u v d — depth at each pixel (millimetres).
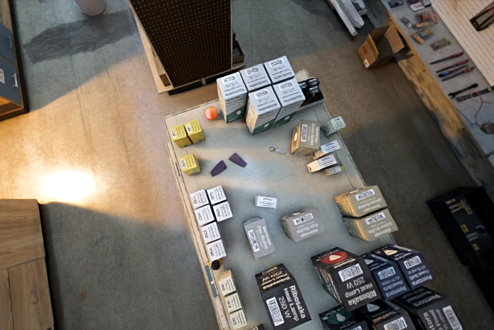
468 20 1602
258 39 2042
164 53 1400
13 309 1211
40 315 1340
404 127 1819
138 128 1835
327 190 859
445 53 1677
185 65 1583
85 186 1719
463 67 1636
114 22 2102
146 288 1541
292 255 802
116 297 1528
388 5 1793
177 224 1644
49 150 1794
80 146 1800
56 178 1737
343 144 902
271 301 621
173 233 1629
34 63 1997
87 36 2065
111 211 1671
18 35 2074
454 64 1639
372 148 1777
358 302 619
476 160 1637
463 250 1517
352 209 743
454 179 1711
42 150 1794
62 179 1734
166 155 1776
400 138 1796
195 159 810
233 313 677
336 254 741
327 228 824
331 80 1931
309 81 894
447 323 628
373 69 1955
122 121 1851
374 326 638
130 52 2018
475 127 1529
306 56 1993
